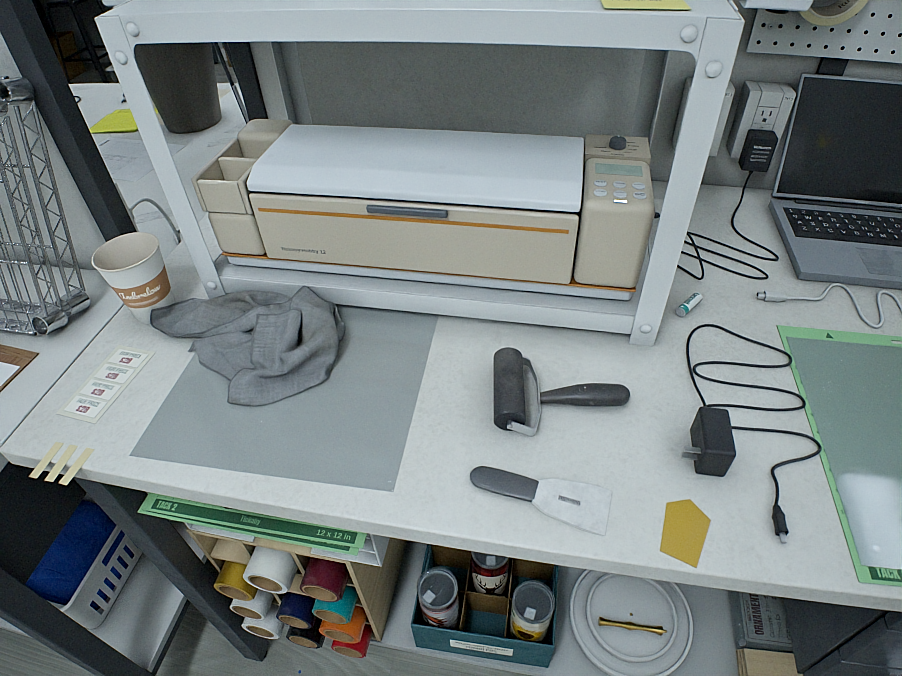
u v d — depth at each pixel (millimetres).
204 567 994
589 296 726
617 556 532
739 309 776
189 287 860
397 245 717
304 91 998
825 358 701
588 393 652
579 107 987
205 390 705
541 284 727
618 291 711
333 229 718
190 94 1543
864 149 885
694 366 699
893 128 862
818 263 818
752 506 562
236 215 738
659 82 871
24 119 729
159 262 760
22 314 893
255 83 1061
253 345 730
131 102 626
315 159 710
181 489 608
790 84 889
